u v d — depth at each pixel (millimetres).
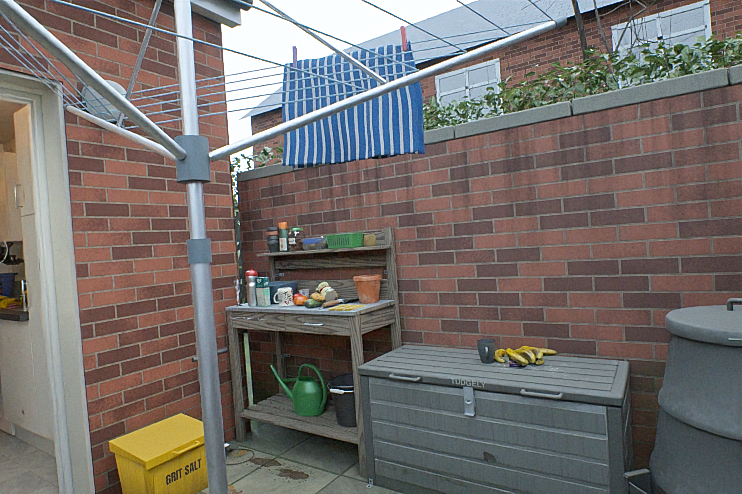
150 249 2438
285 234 2931
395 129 1283
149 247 2434
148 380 2389
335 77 1320
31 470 2562
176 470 2109
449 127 2379
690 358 1401
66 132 2112
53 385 2207
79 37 2179
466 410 1872
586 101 2009
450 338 2443
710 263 1792
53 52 618
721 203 1762
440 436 1962
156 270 2461
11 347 2886
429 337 2514
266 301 2653
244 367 2939
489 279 2306
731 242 1751
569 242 2085
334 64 1256
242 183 3302
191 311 2631
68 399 2201
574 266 2078
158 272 2471
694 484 1346
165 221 2522
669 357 1524
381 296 2611
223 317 2820
